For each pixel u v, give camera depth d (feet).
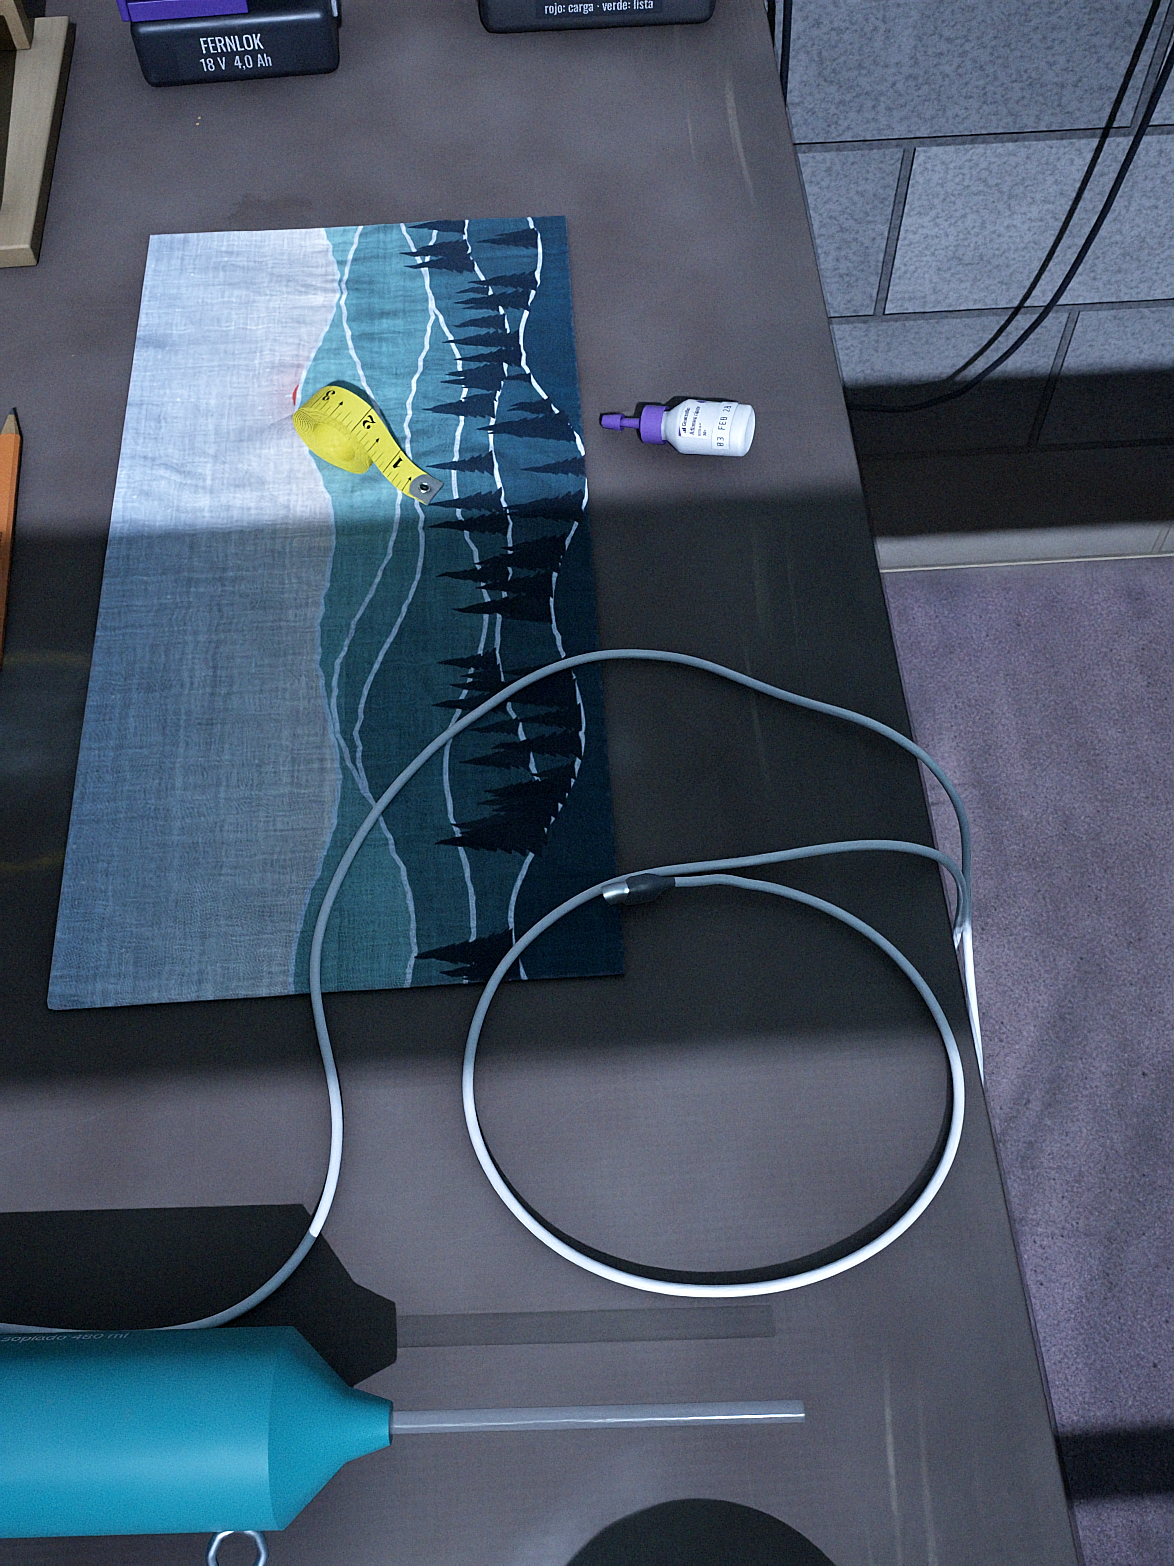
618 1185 1.932
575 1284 1.870
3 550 2.462
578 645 2.362
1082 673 5.841
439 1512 1.740
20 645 2.390
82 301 2.797
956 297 4.934
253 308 2.766
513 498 2.519
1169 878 5.378
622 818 2.211
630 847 2.186
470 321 2.743
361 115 3.067
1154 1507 4.339
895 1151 1.950
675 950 2.101
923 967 2.082
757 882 2.119
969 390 5.294
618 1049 2.027
